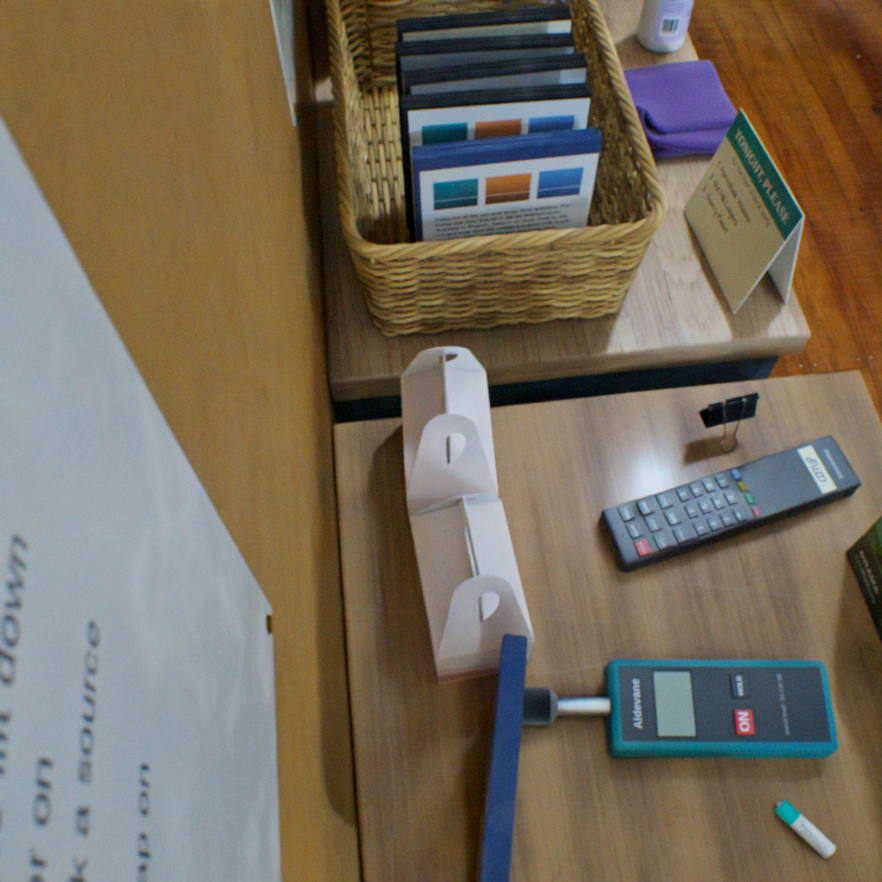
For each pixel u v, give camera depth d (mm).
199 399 259
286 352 481
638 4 985
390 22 850
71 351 151
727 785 574
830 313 1816
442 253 643
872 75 2190
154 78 240
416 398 642
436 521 590
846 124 2099
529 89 621
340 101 719
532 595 642
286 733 345
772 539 660
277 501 392
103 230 184
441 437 576
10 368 125
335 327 764
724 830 560
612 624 630
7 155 130
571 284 708
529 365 746
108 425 166
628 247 668
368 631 631
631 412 717
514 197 659
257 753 270
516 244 644
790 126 2096
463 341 754
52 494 136
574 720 597
